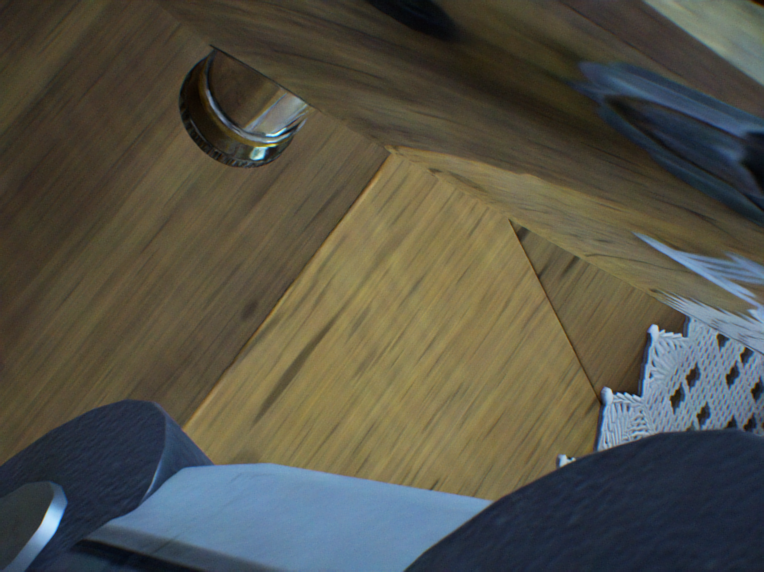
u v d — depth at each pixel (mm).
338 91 323
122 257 496
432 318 596
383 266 573
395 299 581
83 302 489
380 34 301
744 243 268
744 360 747
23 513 73
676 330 705
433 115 304
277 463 557
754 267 269
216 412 534
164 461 70
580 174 285
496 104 290
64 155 474
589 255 305
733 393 740
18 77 459
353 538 57
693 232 274
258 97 415
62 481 75
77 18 468
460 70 292
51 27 463
